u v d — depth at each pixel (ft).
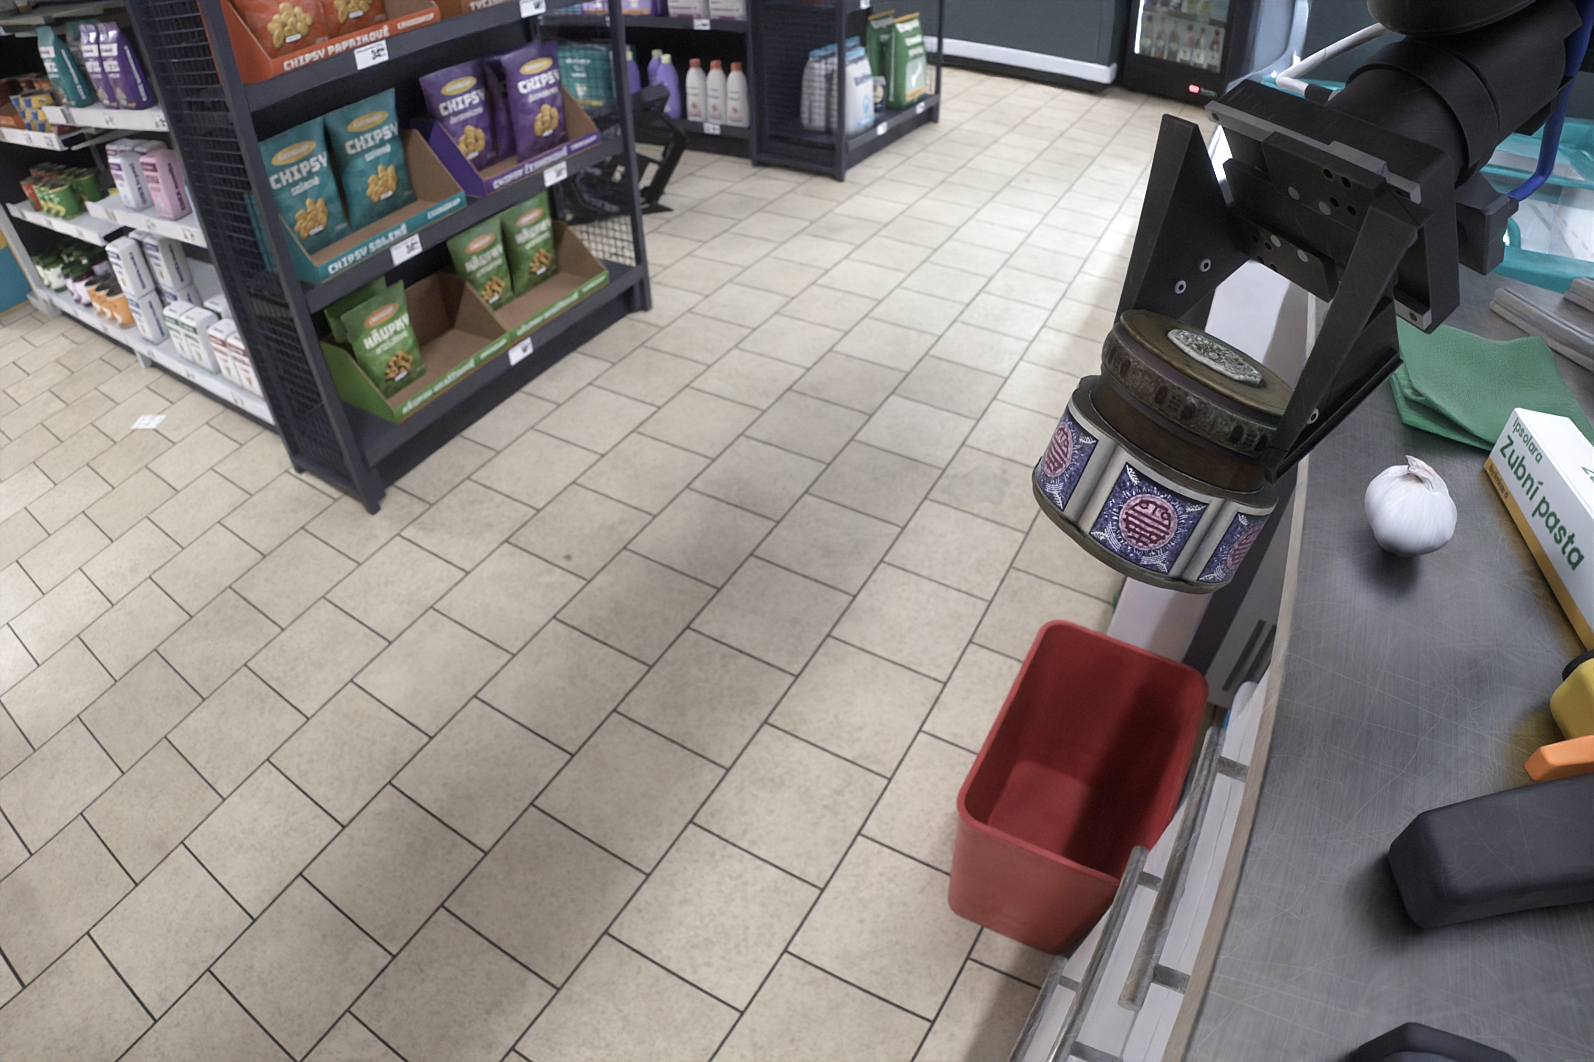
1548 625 1.052
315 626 4.930
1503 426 1.401
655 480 5.922
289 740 4.288
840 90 9.431
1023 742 4.056
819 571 5.238
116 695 4.454
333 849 3.803
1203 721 4.289
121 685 4.516
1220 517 0.919
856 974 3.391
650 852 3.862
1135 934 1.931
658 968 3.425
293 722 4.381
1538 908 0.738
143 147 5.826
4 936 3.269
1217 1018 0.706
